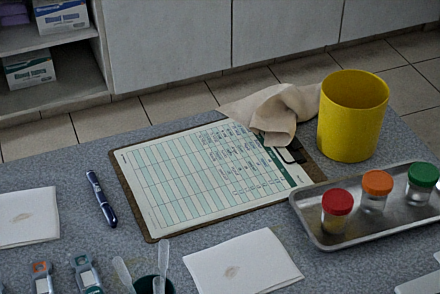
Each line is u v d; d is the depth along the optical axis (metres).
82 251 0.952
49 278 0.904
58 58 2.696
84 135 2.529
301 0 2.520
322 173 1.050
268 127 1.096
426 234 0.953
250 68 2.804
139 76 2.501
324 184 1.005
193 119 1.165
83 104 2.629
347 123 1.006
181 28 2.419
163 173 1.060
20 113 2.451
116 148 1.111
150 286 0.827
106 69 2.452
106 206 0.997
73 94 2.510
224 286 0.892
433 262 0.915
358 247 0.940
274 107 1.139
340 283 0.895
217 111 1.180
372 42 2.939
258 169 1.059
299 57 2.858
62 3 2.293
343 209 0.909
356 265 0.916
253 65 2.799
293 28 2.601
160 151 1.100
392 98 2.635
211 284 0.896
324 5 2.575
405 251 0.931
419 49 2.887
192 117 1.169
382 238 0.951
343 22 2.669
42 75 2.545
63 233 0.978
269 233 0.959
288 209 0.999
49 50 2.743
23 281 0.915
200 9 2.391
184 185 1.038
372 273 0.905
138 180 1.050
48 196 1.030
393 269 0.909
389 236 0.953
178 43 2.460
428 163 0.971
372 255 0.928
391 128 1.130
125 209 1.010
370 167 1.060
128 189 1.038
